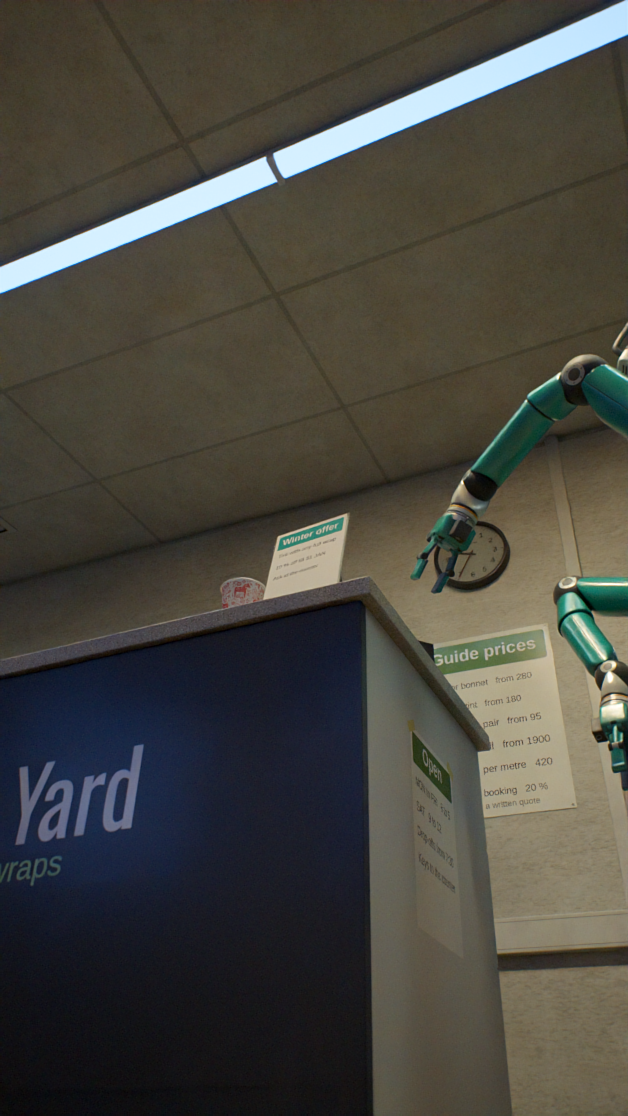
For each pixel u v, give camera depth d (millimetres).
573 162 2674
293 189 2758
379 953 1073
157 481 3946
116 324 3211
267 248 2933
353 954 1038
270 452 3769
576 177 2713
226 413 3577
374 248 2926
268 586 1494
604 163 2675
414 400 3499
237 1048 1037
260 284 3052
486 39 2390
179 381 3436
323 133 2583
